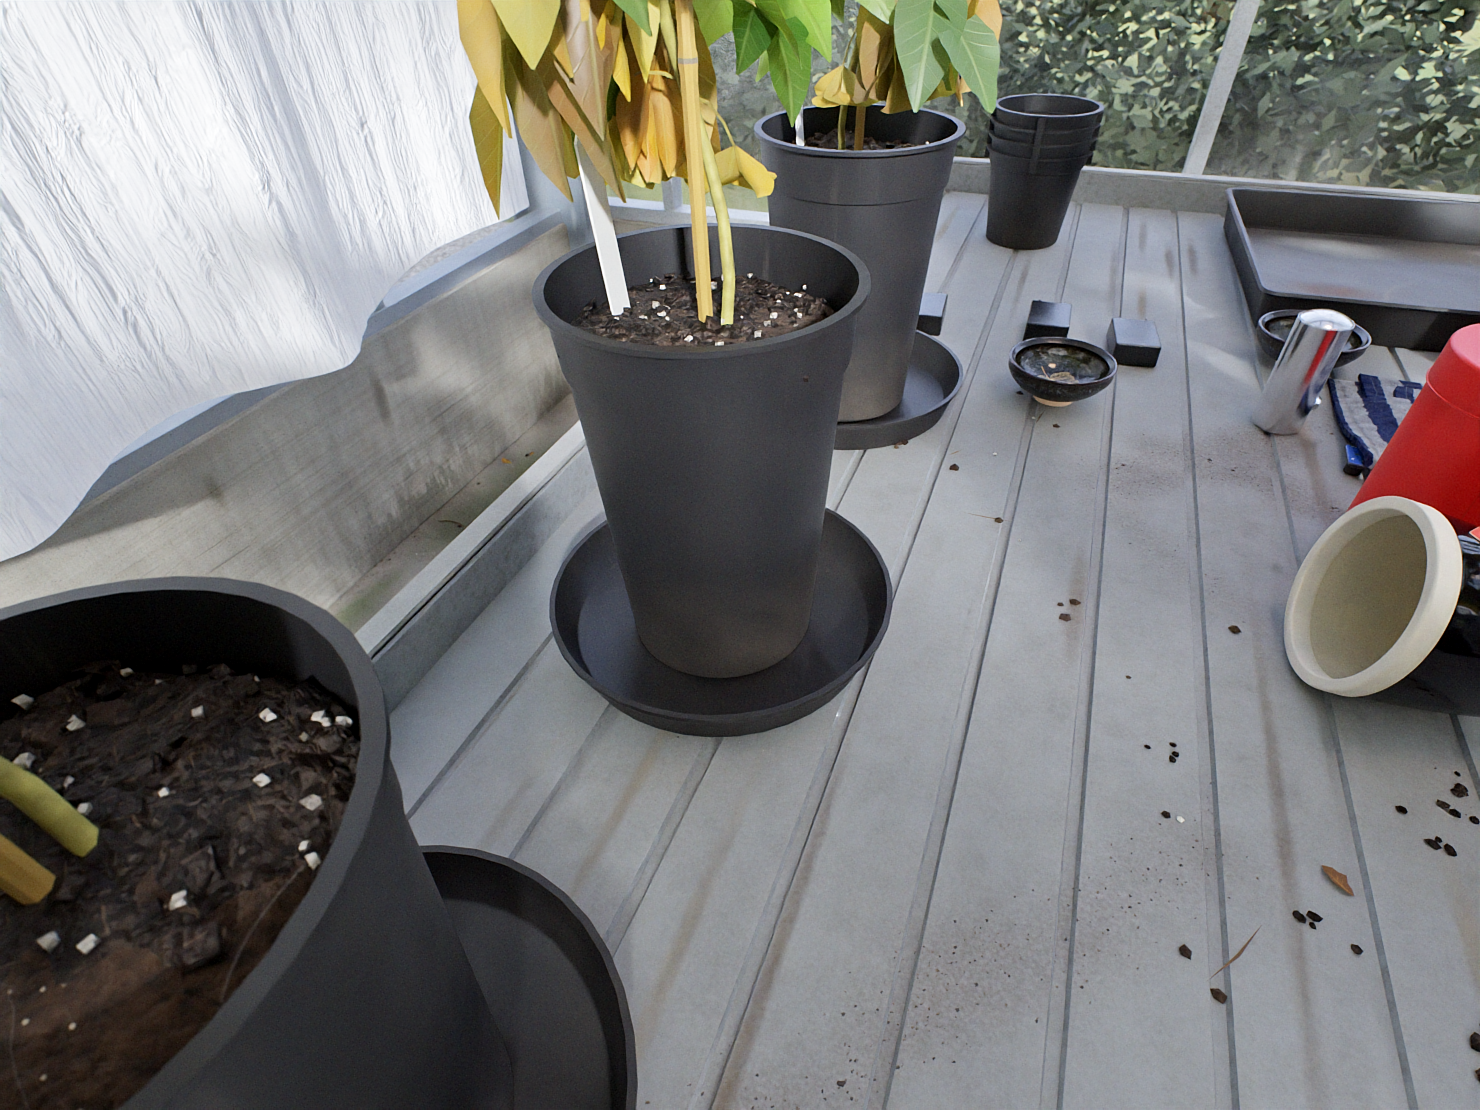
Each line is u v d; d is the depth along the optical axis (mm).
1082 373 740
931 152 557
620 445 369
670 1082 323
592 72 271
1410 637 394
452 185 1470
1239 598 533
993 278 966
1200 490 627
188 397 1123
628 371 330
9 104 872
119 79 928
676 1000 347
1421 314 775
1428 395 487
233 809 182
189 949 158
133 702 212
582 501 630
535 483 573
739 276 429
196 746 193
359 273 1336
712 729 441
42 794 166
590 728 460
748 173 382
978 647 508
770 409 346
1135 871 388
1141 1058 327
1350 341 760
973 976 352
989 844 400
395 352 1638
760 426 353
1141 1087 319
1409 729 449
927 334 779
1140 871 388
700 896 382
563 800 424
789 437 367
